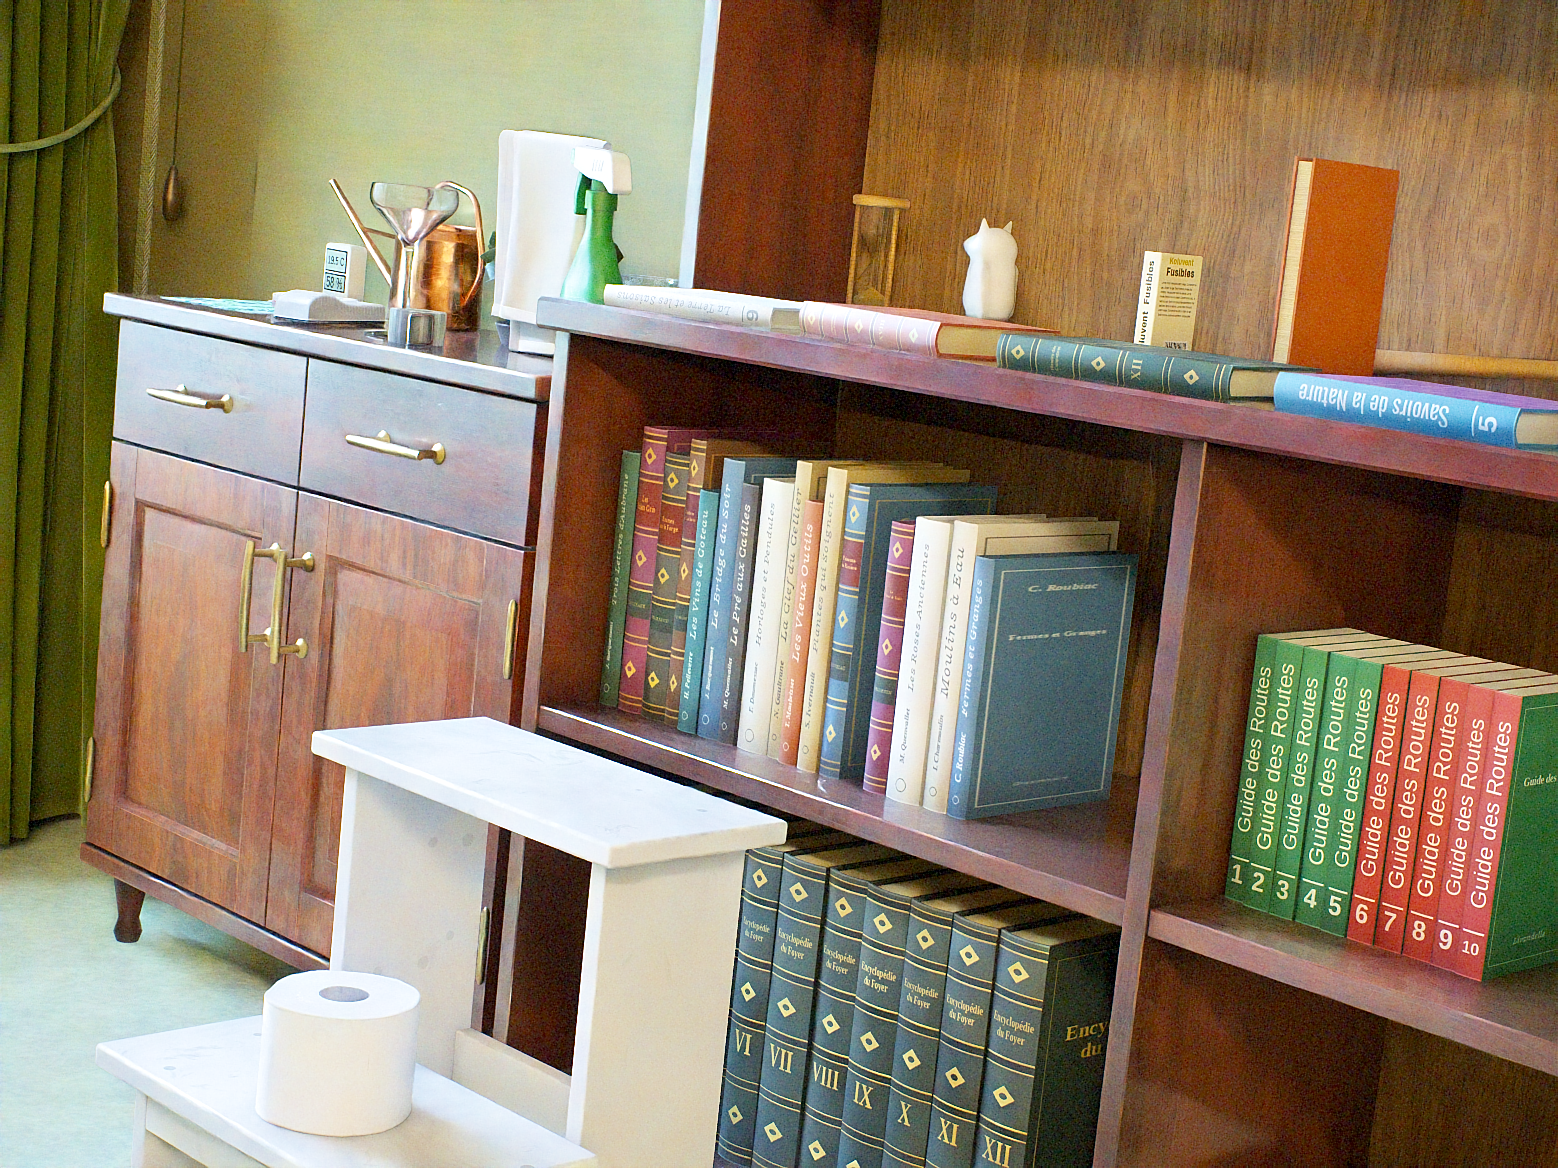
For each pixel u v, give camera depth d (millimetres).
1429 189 2202
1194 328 2381
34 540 3499
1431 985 1845
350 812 2235
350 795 2234
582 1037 2020
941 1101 2209
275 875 2898
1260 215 2326
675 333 2307
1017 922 2202
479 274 3002
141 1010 2975
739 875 2099
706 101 2515
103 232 3507
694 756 2339
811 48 2592
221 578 2963
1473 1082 2196
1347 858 1945
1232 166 2346
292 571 2862
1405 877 1913
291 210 3465
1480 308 2171
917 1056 2225
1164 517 2411
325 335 2777
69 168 3479
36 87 3367
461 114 3197
